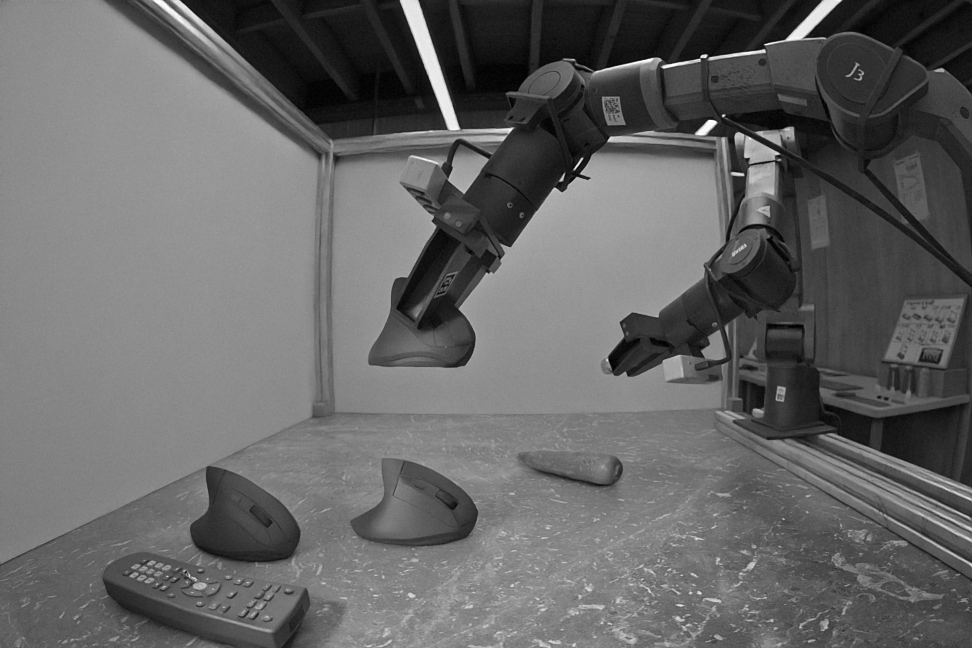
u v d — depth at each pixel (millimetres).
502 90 2779
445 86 2311
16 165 259
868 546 325
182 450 558
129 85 409
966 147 188
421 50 1927
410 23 1696
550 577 365
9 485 249
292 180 914
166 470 517
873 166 1908
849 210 2189
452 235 363
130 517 398
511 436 867
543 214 1056
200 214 608
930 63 1657
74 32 285
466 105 3050
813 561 328
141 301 487
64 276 351
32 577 217
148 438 488
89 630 195
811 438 637
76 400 367
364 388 1078
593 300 1056
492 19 2375
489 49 2723
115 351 438
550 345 1061
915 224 273
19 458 270
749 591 306
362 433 880
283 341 895
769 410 680
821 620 243
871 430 1363
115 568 254
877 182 288
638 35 2478
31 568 229
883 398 1474
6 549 219
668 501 518
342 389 1080
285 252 900
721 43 2432
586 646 267
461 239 362
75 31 286
